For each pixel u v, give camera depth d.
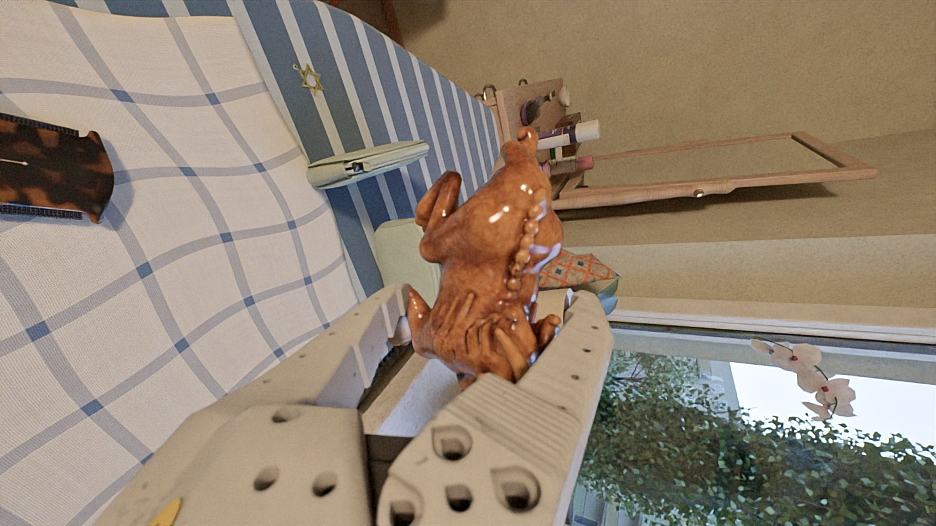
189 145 0.222
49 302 0.171
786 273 0.745
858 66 1.045
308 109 0.299
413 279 0.346
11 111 0.161
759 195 0.935
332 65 0.321
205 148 0.230
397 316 0.116
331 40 0.320
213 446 0.053
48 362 0.171
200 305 0.228
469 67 1.591
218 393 0.237
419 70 0.437
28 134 0.161
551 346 0.080
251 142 0.256
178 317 0.217
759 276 0.772
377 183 0.372
